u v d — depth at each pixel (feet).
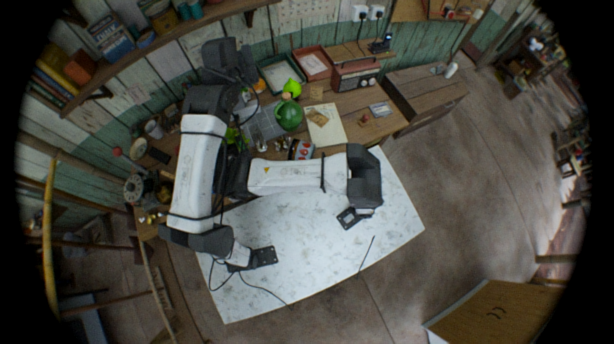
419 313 3.631
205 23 1.449
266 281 2.028
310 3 2.295
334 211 2.319
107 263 3.930
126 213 3.539
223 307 1.892
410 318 3.605
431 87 4.248
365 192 0.931
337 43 3.283
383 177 2.462
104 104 1.986
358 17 2.688
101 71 1.295
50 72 0.815
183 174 0.832
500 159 5.113
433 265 4.069
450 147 5.263
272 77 2.927
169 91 2.597
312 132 2.537
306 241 2.197
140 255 3.477
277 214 2.311
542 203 4.392
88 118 1.940
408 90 4.169
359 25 3.012
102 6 0.990
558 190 4.528
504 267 3.776
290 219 2.290
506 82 6.795
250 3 1.490
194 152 0.846
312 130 2.548
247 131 2.584
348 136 2.560
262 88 2.771
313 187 1.058
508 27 4.278
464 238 4.254
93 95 1.524
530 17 3.762
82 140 2.128
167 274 3.960
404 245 4.306
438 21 3.203
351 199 0.970
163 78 2.334
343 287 4.006
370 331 3.560
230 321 1.829
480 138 5.410
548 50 5.300
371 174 1.112
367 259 2.106
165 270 3.995
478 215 4.460
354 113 2.693
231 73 1.014
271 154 2.475
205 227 0.871
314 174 1.016
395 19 2.920
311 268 2.085
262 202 2.363
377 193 1.052
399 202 2.341
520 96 6.501
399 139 5.340
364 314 3.738
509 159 5.113
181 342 3.278
